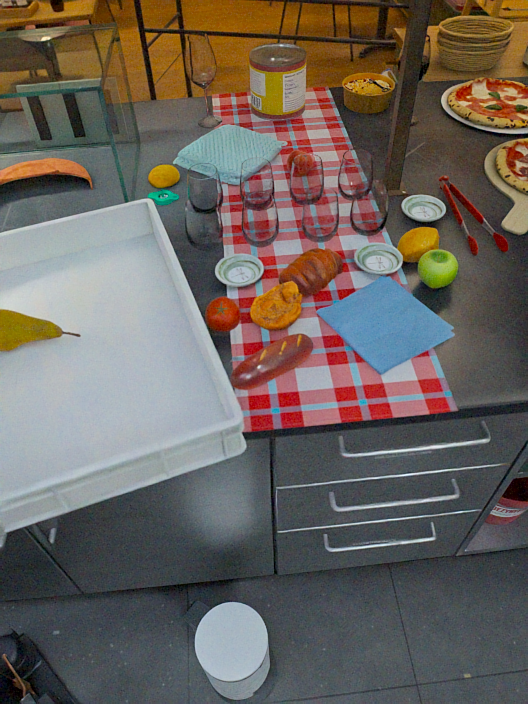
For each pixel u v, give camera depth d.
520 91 1.594
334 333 1.003
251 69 1.472
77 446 0.850
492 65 1.775
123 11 4.901
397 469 1.090
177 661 1.479
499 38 1.688
